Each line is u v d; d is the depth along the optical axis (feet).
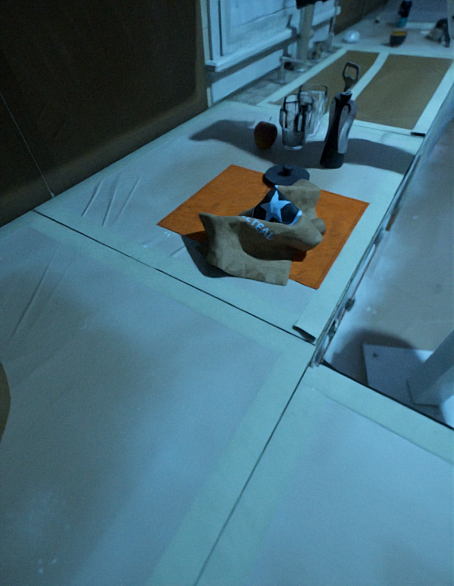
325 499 1.016
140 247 1.869
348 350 4.761
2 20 1.674
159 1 2.379
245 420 1.188
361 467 1.074
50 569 0.924
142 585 0.894
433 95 3.409
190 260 1.786
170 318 1.519
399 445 1.117
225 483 1.051
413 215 6.950
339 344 4.835
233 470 1.076
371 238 1.880
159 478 1.068
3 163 1.920
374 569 0.904
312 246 1.686
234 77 3.477
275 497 1.022
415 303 5.321
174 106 2.920
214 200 2.176
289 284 1.645
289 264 1.729
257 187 2.273
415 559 0.917
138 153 2.684
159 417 1.206
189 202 2.168
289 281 1.659
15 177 2.006
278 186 1.855
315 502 1.011
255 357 1.367
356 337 4.909
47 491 1.052
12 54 1.760
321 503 1.009
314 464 1.084
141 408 1.231
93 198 2.241
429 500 1.008
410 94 3.467
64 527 0.987
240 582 0.891
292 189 1.914
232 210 2.092
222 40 3.070
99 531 0.977
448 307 5.245
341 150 2.308
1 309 1.583
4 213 2.030
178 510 1.007
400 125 2.924
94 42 2.100
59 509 1.018
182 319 1.513
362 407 1.207
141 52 2.376
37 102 1.950
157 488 1.049
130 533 0.972
